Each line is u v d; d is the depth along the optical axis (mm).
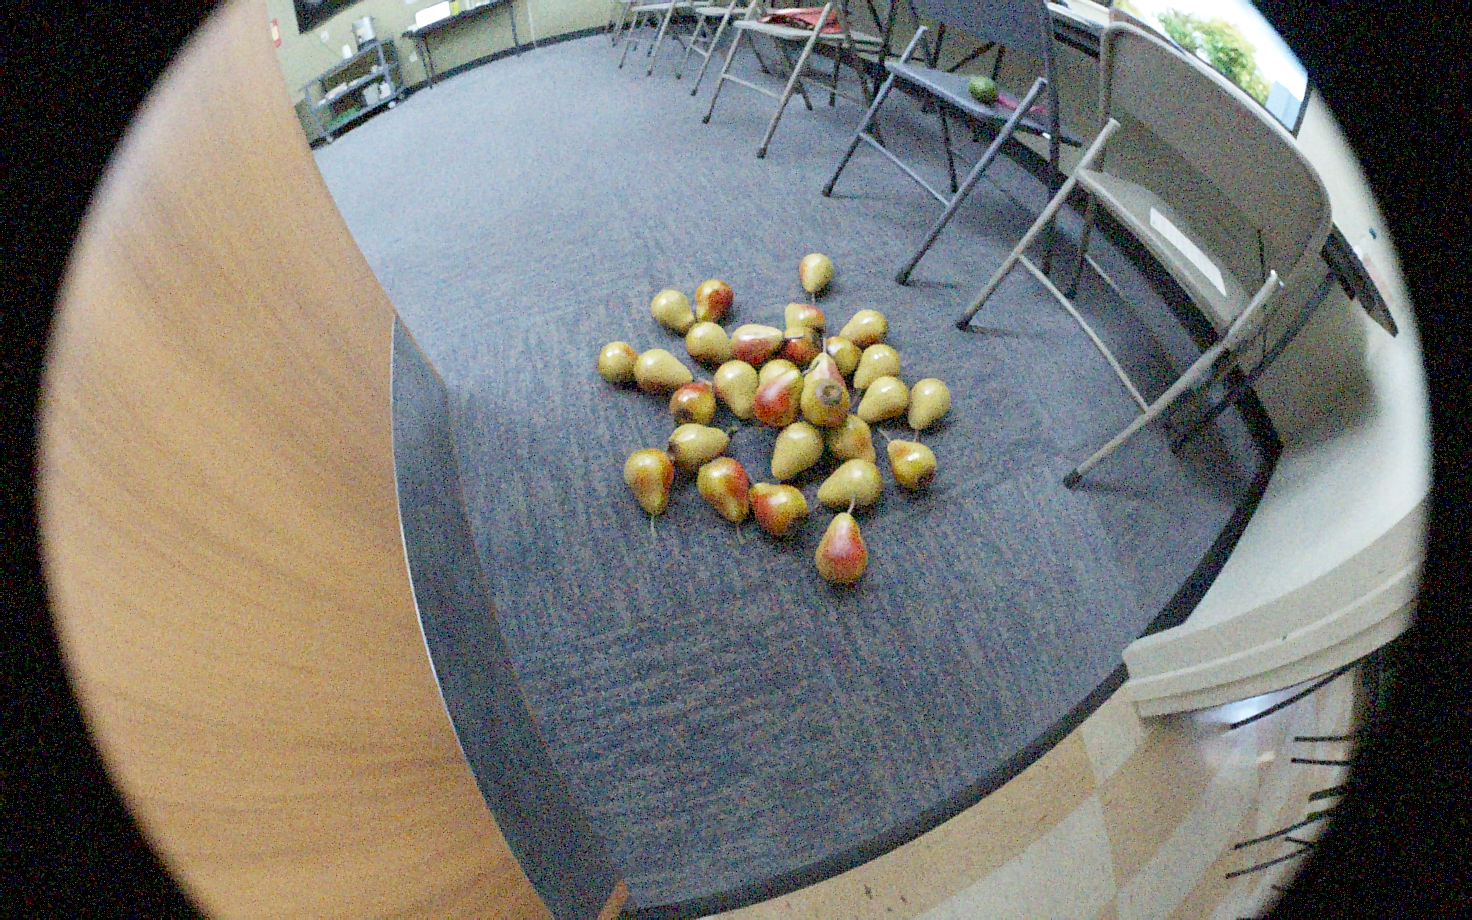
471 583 538
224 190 132
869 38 919
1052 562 629
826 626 592
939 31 1171
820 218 1022
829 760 507
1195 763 408
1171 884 264
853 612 601
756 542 646
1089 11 565
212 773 58
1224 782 355
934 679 554
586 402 750
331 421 320
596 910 302
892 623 593
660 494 635
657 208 1032
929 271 942
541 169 1189
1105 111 406
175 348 107
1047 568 624
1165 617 546
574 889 303
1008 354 832
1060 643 566
